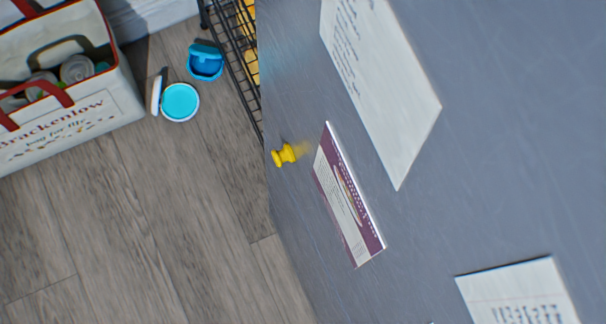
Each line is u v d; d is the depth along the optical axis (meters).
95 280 1.804
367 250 0.680
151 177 1.855
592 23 0.195
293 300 1.806
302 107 0.708
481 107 0.296
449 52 0.304
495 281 0.363
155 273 1.811
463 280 0.417
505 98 0.271
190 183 1.854
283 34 0.645
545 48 0.226
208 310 1.797
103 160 1.860
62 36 1.701
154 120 1.882
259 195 1.852
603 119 0.210
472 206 0.356
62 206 1.836
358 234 0.691
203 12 1.830
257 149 1.873
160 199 1.845
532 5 0.222
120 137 1.872
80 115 1.712
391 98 0.407
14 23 1.625
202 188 1.852
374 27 0.383
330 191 0.745
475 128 0.312
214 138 1.876
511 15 0.239
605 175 0.222
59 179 1.849
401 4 0.334
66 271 1.807
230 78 1.906
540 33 0.225
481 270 0.383
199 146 1.872
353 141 0.554
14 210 1.832
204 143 1.873
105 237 1.825
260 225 1.838
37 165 1.854
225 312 1.797
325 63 0.535
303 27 0.555
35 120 1.628
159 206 1.842
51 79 1.782
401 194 0.481
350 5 0.407
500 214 0.324
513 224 0.314
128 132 1.875
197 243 1.827
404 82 0.374
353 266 0.806
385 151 0.468
